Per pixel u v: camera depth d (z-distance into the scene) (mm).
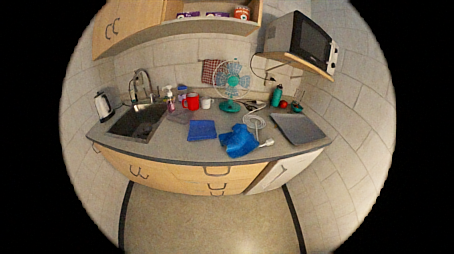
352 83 245
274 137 445
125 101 638
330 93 455
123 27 151
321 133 484
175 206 665
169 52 546
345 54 226
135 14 137
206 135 402
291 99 859
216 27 398
